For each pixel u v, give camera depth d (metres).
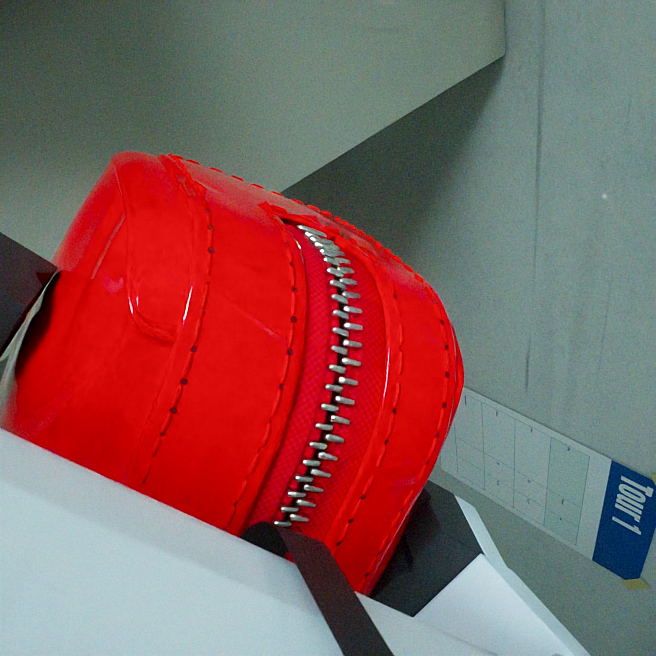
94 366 0.064
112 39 0.263
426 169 0.600
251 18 0.306
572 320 0.576
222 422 0.063
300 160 0.362
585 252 0.522
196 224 0.066
